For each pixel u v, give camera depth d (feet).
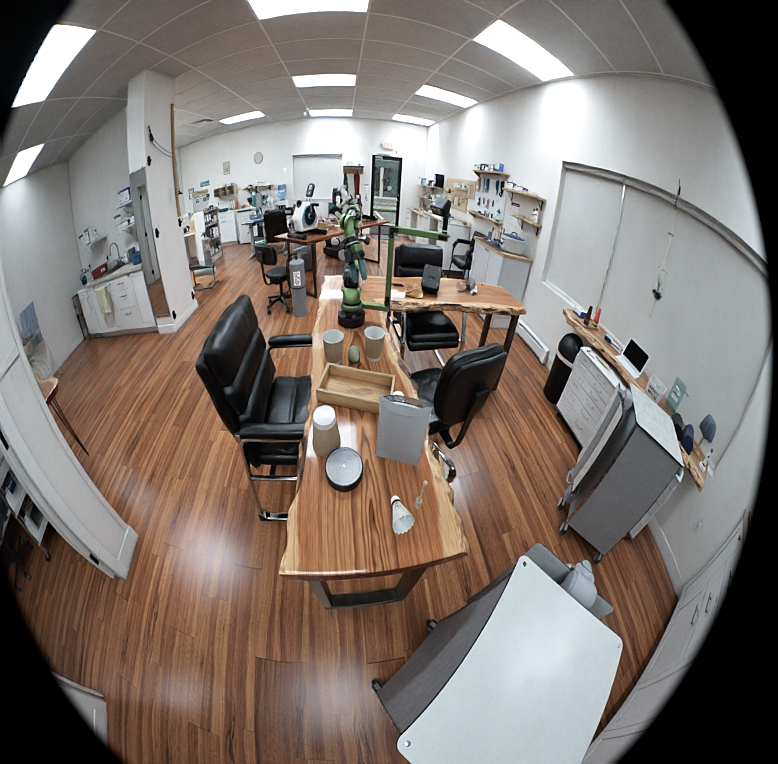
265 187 20.662
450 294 5.983
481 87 8.651
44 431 1.050
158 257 7.269
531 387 7.377
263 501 4.340
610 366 4.594
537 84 6.044
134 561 2.488
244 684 1.813
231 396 2.906
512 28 3.637
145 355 7.465
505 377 7.762
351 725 1.637
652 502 1.787
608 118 3.427
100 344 7.723
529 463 5.134
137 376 6.481
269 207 20.063
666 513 2.160
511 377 7.771
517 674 0.715
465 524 4.177
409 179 22.063
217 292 12.208
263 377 3.917
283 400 4.146
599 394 4.501
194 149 17.059
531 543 3.642
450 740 0.505
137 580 2.258
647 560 2.091
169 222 7.723
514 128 8.463
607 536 2.640
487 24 3.985
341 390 3.154
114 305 7.506
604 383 4.303
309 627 2.760
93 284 6.562
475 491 4.719
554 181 6.815
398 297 5.583
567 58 3.449
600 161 4.368
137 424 4.989
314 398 3.066
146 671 1.127
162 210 7.084
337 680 2.173
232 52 5.554
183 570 2.860
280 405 4.057
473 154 12.684
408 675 1.646
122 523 2.540
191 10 2.412
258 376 3.791
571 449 5.281
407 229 3.756
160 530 3.226
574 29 2.150
